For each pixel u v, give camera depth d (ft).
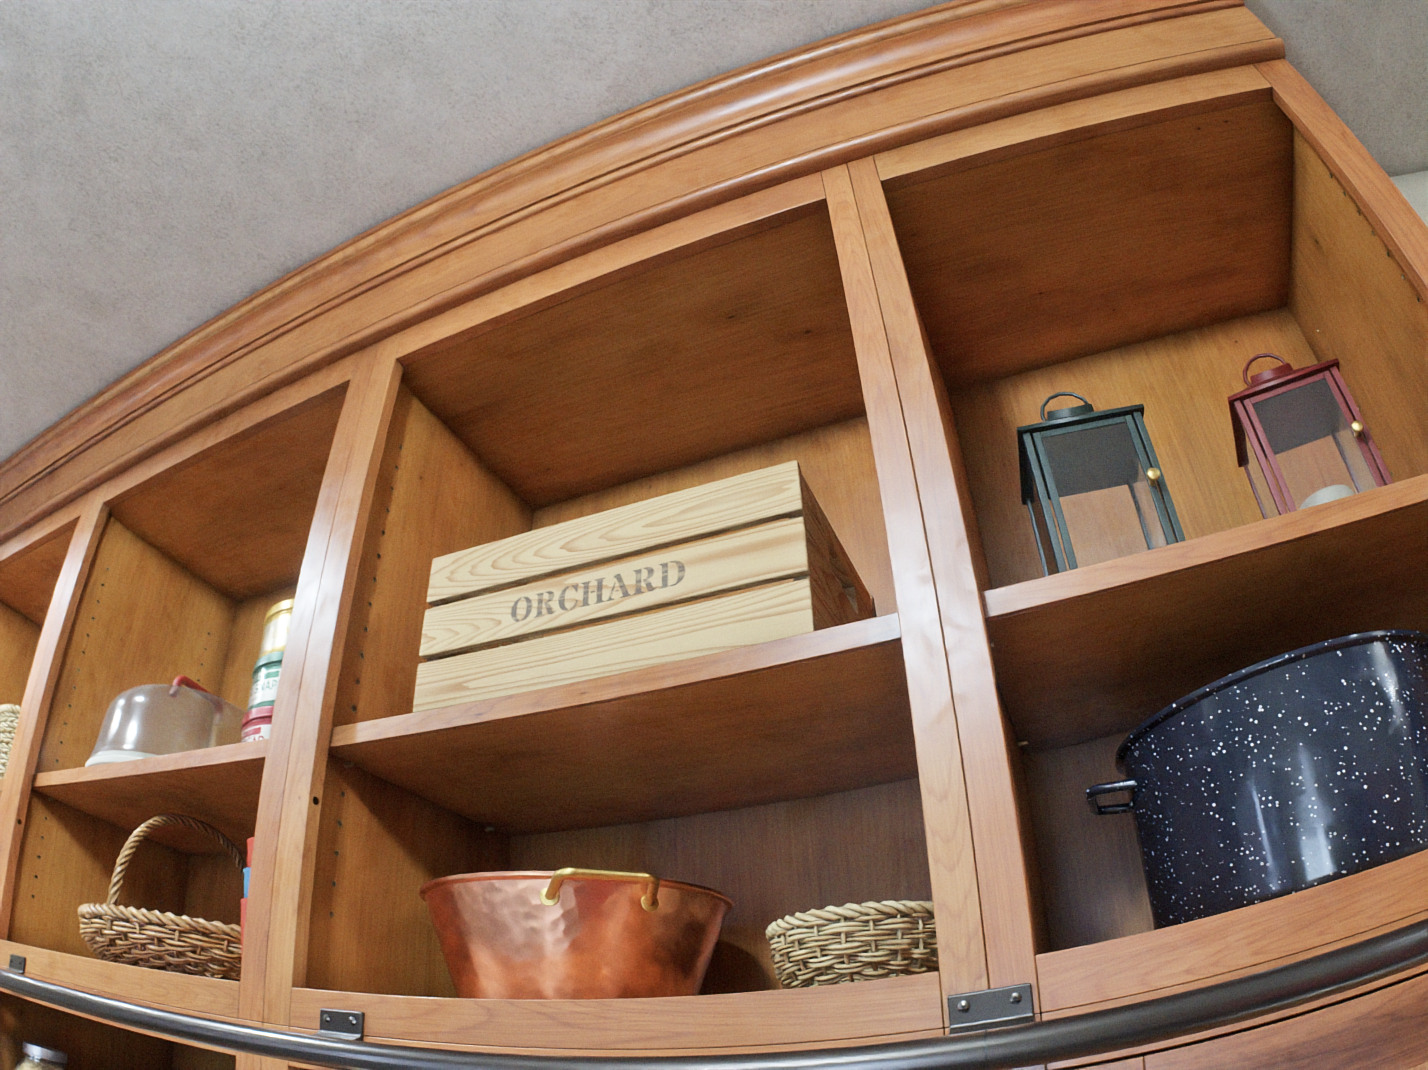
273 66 3.131
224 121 3.311
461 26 3.114
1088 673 2.467
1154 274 3.342
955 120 2.960
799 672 2.353
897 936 2.192
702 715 2.569
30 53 2.765
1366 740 1.690
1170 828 1.995
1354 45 3.006
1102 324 3.586
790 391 3.915
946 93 3.043
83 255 3.780
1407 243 2.050
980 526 3.555
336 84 3.258
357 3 2.957
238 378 4.096
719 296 3.449
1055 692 2.566
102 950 2.887
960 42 3.112
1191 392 3.455
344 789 2.849
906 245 3.252
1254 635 2.343
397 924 2.874
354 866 2.777
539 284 3.462
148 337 4.326
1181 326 3.583
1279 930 1.455
